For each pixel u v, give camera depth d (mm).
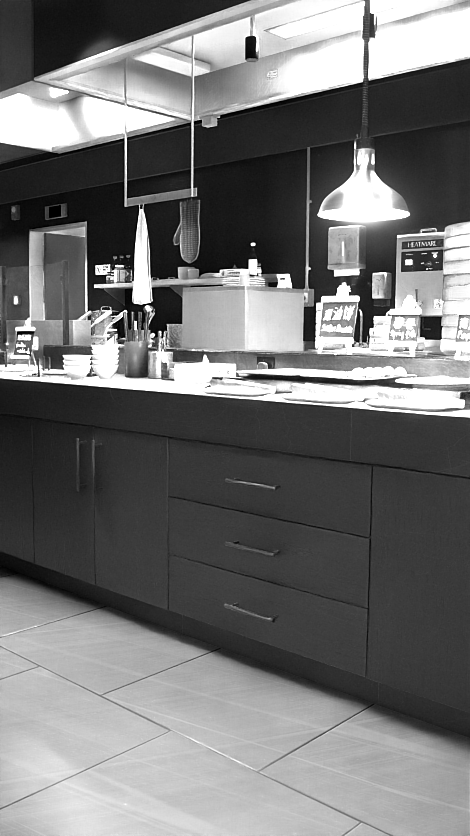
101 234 7908
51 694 2381
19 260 8890
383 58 3916
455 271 3086
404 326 2832
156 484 2802
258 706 2319
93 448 2960
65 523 3180
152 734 2150
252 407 2461
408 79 5512
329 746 2091
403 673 2180
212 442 2638
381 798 1853
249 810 1805
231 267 6791
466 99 5241
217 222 6863
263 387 2531
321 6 3693
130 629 2913
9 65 4168
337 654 2326
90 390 2991
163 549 2801
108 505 2990
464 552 2035
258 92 4458
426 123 5447
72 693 2390
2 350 4792
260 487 2424
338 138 5932
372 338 3454
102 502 3013
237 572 2586
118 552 2969
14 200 8802
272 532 2461
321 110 6015
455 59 3666
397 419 2124
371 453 2185
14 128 5450
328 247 5996
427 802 1837
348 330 2990
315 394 2479
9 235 8991
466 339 2668
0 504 3496
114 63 4356
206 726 2197
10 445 3409
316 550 2353
